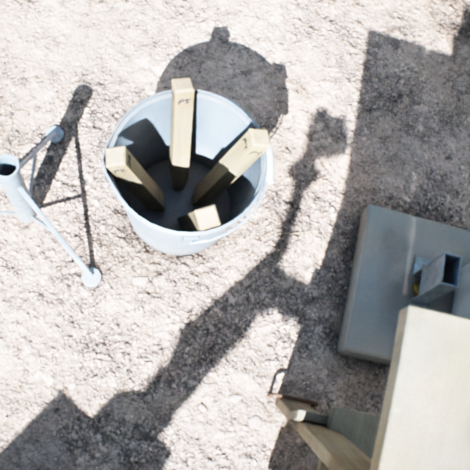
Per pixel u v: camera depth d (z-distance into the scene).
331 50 1.621
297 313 1.424
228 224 1.205
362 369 1.395
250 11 1.641
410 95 1.598
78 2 1.622
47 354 1.369
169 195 1.481
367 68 1.613
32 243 1.436
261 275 1.444
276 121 1.553
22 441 1.314
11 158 1.209
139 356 1.379
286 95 1.575
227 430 1.344
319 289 1.442
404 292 1.390
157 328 1.399
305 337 1.410
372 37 1.642
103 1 1.626
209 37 1.611
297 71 1.597
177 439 1.334
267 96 1.571
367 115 1.573
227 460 1.326
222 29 1.620
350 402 1.373
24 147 1.500
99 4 1.623
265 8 1.647
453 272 1.265
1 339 1.372
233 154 1.278
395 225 1.433
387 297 1.385
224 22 1.626
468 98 1.609
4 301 1.396
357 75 1.605
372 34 1.645
